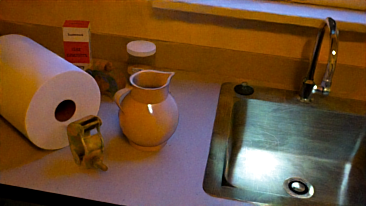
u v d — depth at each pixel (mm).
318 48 1122
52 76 853
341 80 1251
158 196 840
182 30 1280
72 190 839
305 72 1258
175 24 1274
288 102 1192
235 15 1165
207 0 1197
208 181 883
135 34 1314
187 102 1162
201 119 1093
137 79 946
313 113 1176
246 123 1226
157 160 937
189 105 1149
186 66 1318
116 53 1339
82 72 906
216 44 1283
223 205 830
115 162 922
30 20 1354
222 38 1270
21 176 864
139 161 930
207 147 990
